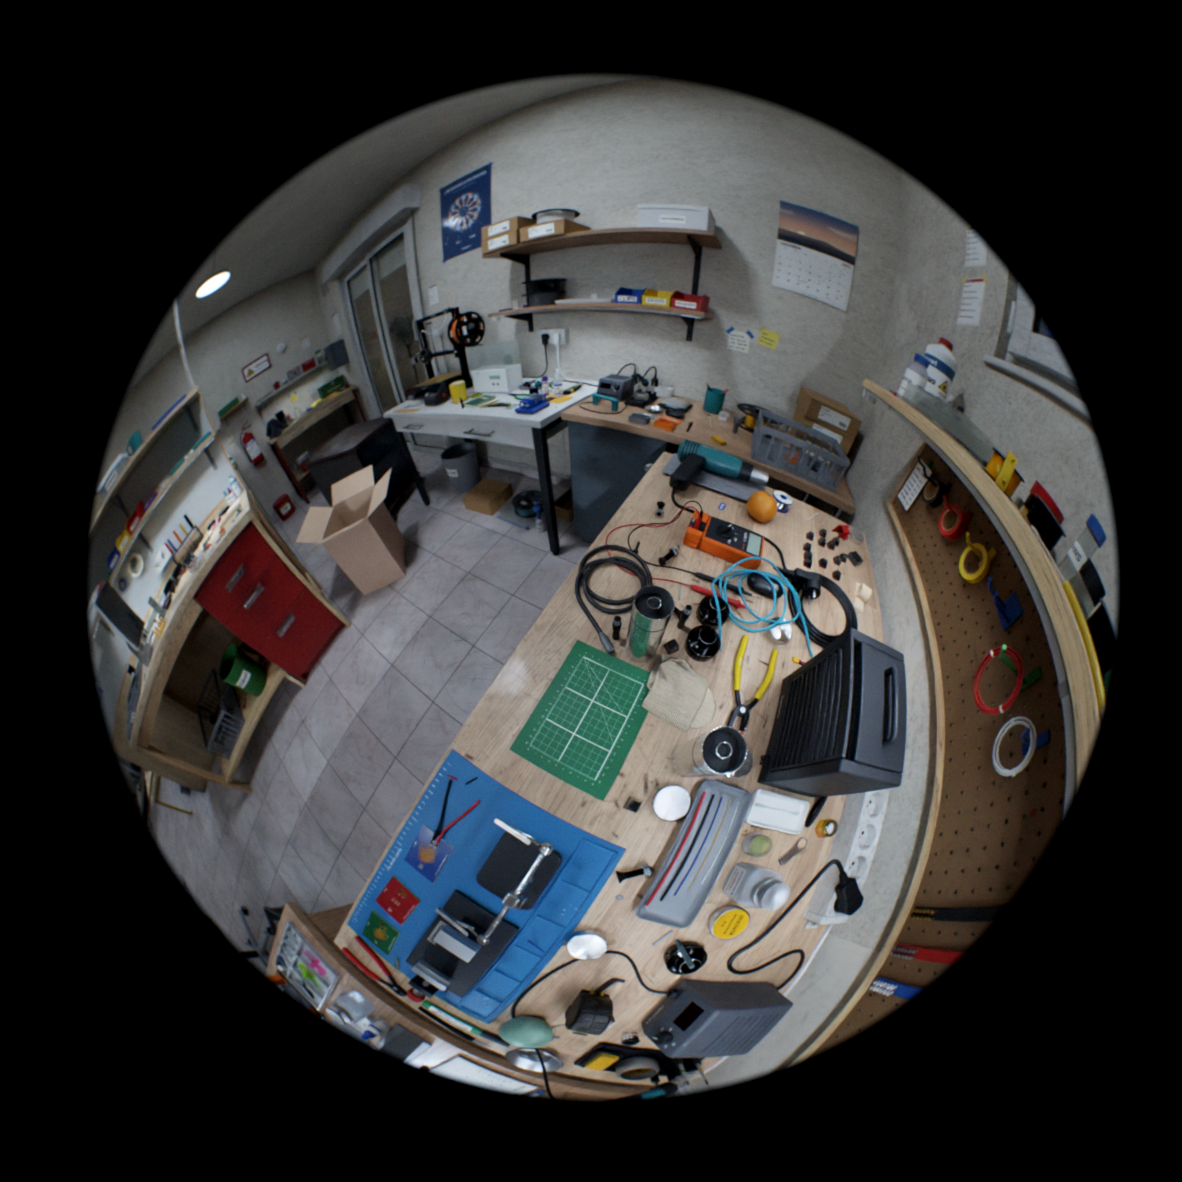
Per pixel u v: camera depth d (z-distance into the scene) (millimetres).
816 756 208
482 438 1101
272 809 514
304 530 954
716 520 536
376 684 1047
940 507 290
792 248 395
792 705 313
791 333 688
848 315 495
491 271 862
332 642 1146
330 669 1055
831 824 229
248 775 554
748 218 365
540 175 345
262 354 835
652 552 527
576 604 458
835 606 460
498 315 916
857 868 165
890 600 444
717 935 156
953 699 182
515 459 1911
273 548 692
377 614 1268
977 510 188
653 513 594
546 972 131
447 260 806
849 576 507
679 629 434
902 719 177
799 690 314
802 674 319
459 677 1107
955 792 105
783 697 344
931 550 312
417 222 533
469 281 926
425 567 1462
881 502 555
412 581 1402
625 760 322
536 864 181
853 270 329
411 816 250
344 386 1846
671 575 496
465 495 1699
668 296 765
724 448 808
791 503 600
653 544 539
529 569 1458
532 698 368
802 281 491
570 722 347
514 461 1930
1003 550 132
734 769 215
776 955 117
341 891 409
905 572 409
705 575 484
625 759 322
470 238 681
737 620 443
